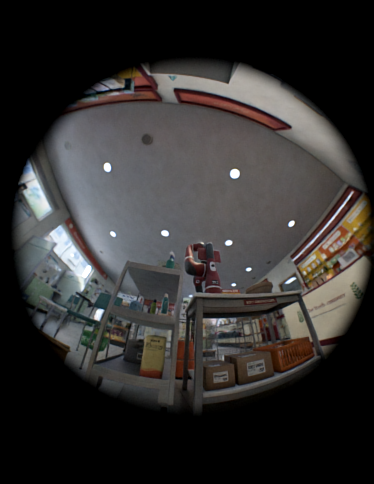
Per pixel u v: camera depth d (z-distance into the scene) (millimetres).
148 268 789
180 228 3214
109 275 5793
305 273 2798
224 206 2698
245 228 3120
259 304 724
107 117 1333
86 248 3921
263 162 1910
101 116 1295
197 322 590
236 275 4956
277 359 446
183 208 2784
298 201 2385
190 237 3433
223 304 706
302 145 1409
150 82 649
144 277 867
